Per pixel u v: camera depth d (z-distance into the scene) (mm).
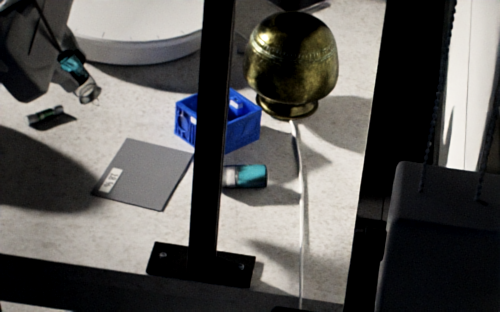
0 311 1522
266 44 1859
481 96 1505
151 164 1807
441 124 2159
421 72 3395
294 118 1926
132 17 1975
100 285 1675
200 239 1638
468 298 1065
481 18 1674
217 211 1604
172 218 1732
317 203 1796
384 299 1070
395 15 3314
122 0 2007
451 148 1844
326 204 1797
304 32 1862
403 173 1071
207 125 1541
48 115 1847
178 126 1855
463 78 1814
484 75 1507
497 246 1033
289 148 1880
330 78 1893
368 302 2823
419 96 3430
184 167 1812
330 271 1696
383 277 1060
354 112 1968
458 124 1779
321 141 1903
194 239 1628
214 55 1488
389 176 3162
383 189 3121
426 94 3425
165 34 1953
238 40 2071
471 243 1033
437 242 1034
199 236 1634
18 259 1643
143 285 1656
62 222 1697
